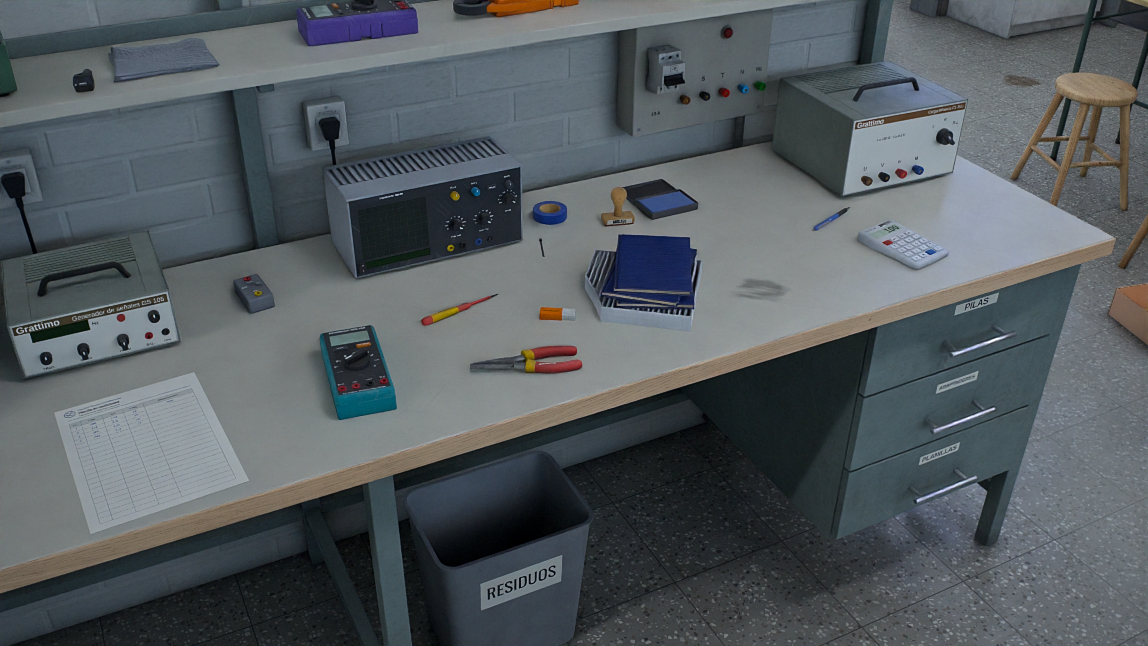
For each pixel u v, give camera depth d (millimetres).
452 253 1977
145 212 1951
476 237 1984
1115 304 3414
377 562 1668
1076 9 5981
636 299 1797
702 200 2208
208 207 2002
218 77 1600
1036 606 2398
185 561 2376
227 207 2019
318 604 2386
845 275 1954
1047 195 4197
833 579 2466
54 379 1657
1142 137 4713
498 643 2189
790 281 1934
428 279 1927
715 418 2556
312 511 2395
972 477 2270
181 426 1562
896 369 2022
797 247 2042
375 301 1862
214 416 1583
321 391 1639
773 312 1845
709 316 1832
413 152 1995
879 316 1865
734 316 1832
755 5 1980
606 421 2708
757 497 2701
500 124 2202
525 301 1867
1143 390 3100
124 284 1693
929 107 2192
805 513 2296
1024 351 2197
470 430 1565
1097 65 5522
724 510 2660
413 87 2074
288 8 1829
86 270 1673
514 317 1823
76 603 2297
